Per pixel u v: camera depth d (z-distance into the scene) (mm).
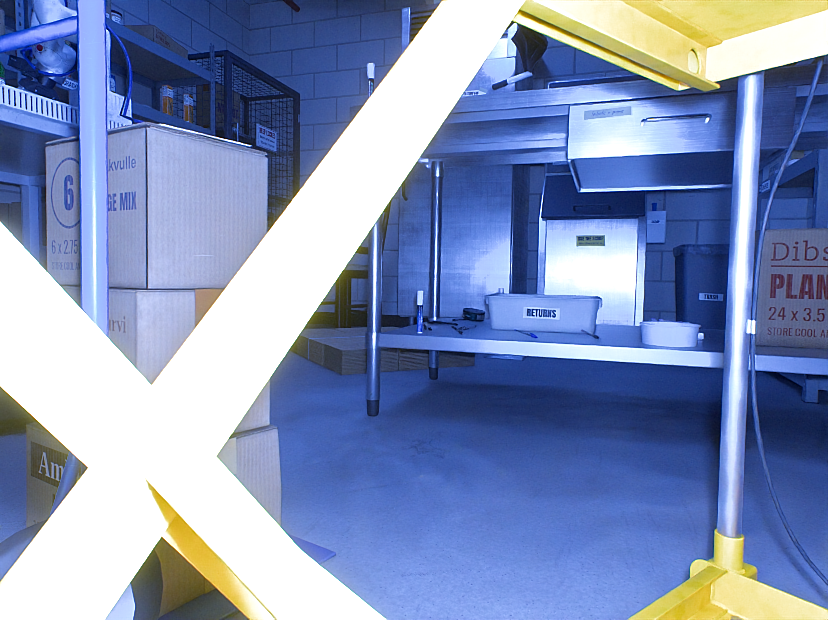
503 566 846
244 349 223
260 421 826
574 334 1743
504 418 1709
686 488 1173
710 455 1394
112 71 3474
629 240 3067
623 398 2022
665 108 1368
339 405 1838
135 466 200
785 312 1507
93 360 198
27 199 2333
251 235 817
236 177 790
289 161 4682
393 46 4350
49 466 792
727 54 494
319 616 108
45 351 189
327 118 4555
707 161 1485
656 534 962
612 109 1405
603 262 3114
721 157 1434
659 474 1252
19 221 2641
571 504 1078
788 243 1498
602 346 1475
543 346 1522
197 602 731
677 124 1361
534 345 1530
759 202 2831
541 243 3216
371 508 1043
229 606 723
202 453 215
